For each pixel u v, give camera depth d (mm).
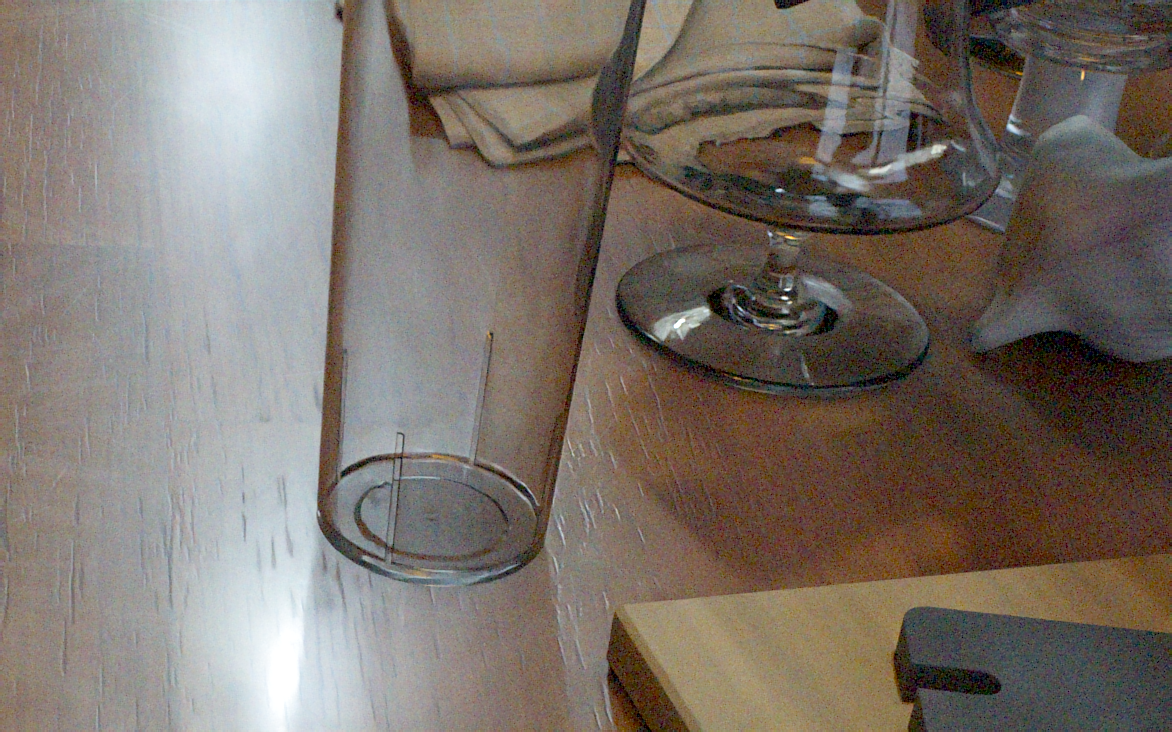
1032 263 600
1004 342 608
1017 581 495
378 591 500
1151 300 589
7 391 557
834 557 525
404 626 490
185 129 691
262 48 747
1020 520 544
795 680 459
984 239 670
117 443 542
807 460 559
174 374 570
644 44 730
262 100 713
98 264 615
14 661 469
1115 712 443
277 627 486
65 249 621
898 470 559
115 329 587
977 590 491
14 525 510
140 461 536
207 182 662
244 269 619
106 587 493
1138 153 732
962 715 438
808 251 655
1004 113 750
